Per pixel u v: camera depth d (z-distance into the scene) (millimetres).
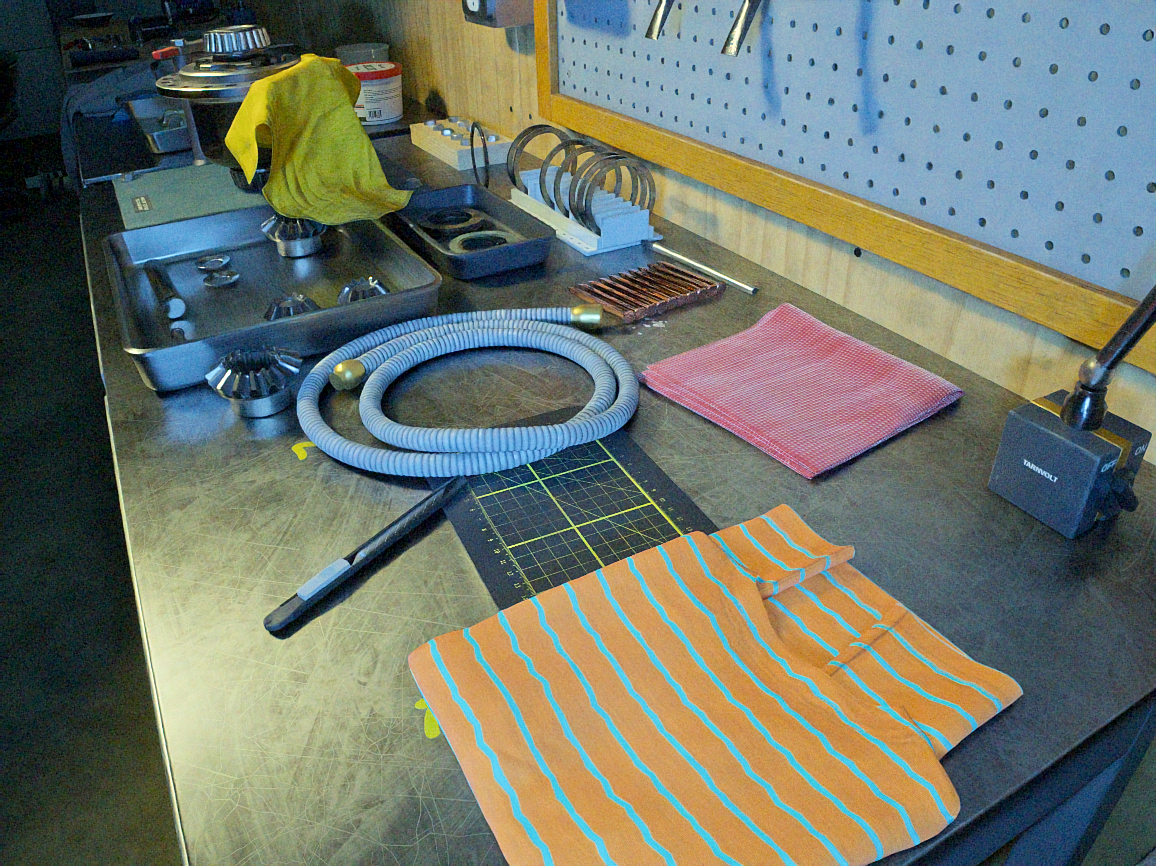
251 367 608
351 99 960
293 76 820
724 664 383
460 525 479
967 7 520
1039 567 441
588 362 620
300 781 344
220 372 575
